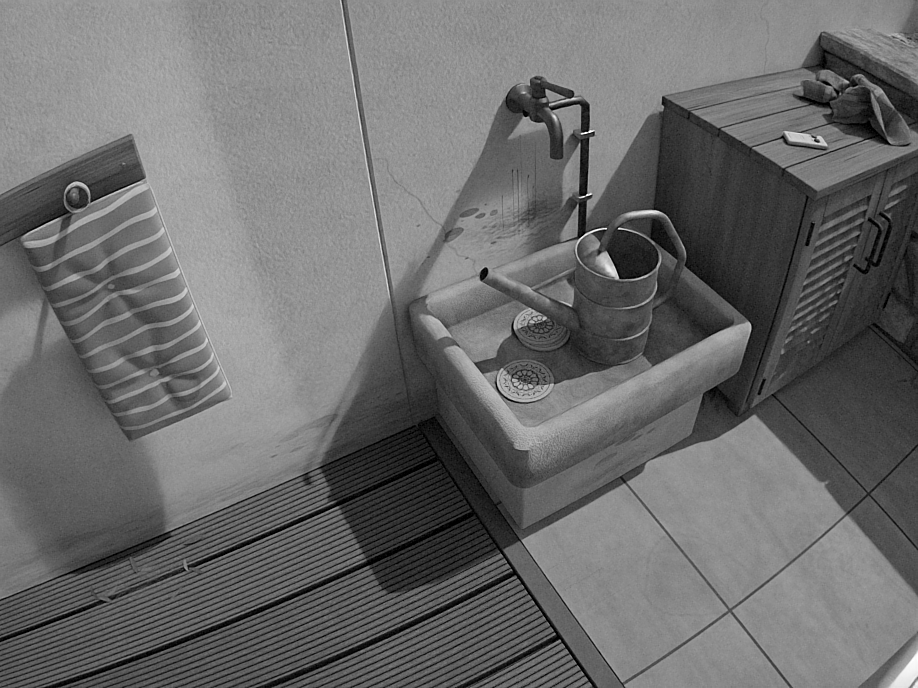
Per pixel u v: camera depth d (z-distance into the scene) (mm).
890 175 1074
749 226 1158
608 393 1053
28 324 903
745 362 1321
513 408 1153
